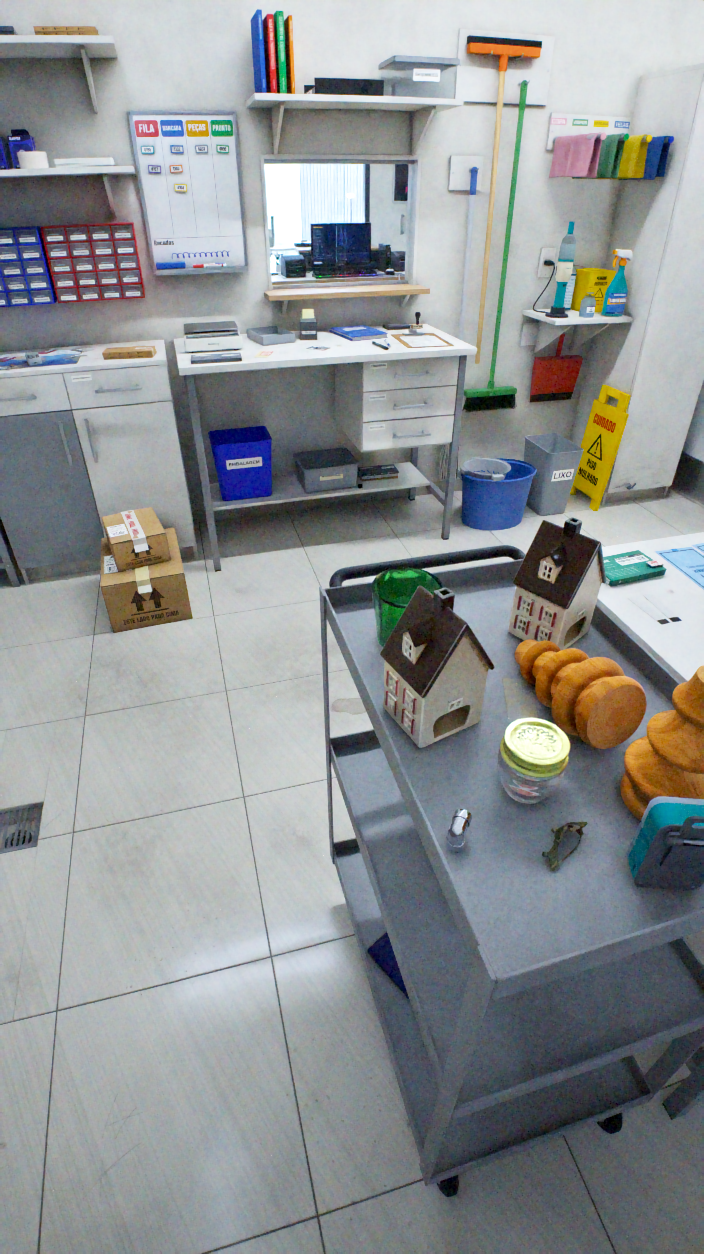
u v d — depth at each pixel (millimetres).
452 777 709
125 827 1601
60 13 1897
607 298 2690
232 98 2146
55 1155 1037
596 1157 1031
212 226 2349
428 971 854
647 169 2404
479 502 2880
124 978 1288
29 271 2165
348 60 2167
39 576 2623
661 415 2935
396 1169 1024
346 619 968
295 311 2617
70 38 1762
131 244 2318
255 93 1973
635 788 638
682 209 2396
